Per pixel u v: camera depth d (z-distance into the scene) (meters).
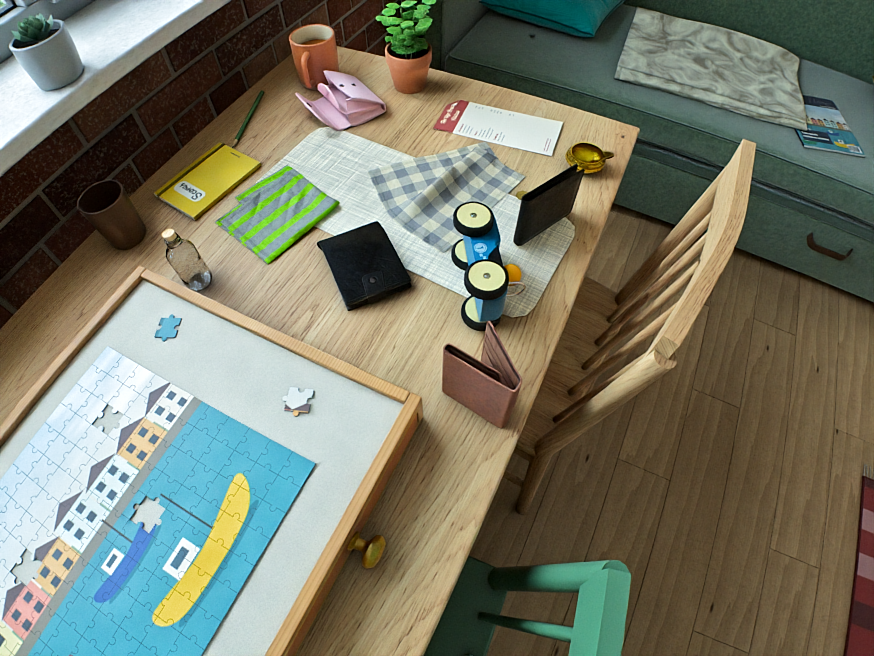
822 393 1.360
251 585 0.425
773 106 1.323
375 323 0.625
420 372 0.589
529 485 0.973
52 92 0.598
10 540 0.434
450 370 0.511
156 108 0.890
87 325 0.559
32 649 0.384
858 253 1.365
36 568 0.424
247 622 0.408
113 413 0.510
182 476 0.474
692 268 0.595
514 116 0.845
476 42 1.541
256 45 1.057
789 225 1.418
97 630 0.397
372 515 0.503
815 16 1.473
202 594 0.418
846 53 1.505
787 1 1.484
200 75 0.953
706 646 1.033
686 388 1.376
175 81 0.903
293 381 0.531
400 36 0.776
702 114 1.345
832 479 1.225
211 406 0.514
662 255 0.822
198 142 0.819
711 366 1.412
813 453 1.266
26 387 0.577
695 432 1.307
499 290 0.545
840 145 1.275
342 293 0.628
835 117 1.348
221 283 0.659
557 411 0.863
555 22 1.504
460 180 0.745
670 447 1.286
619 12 1.664
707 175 1.428
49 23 0.553
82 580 0.419
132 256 0.687
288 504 0.461
